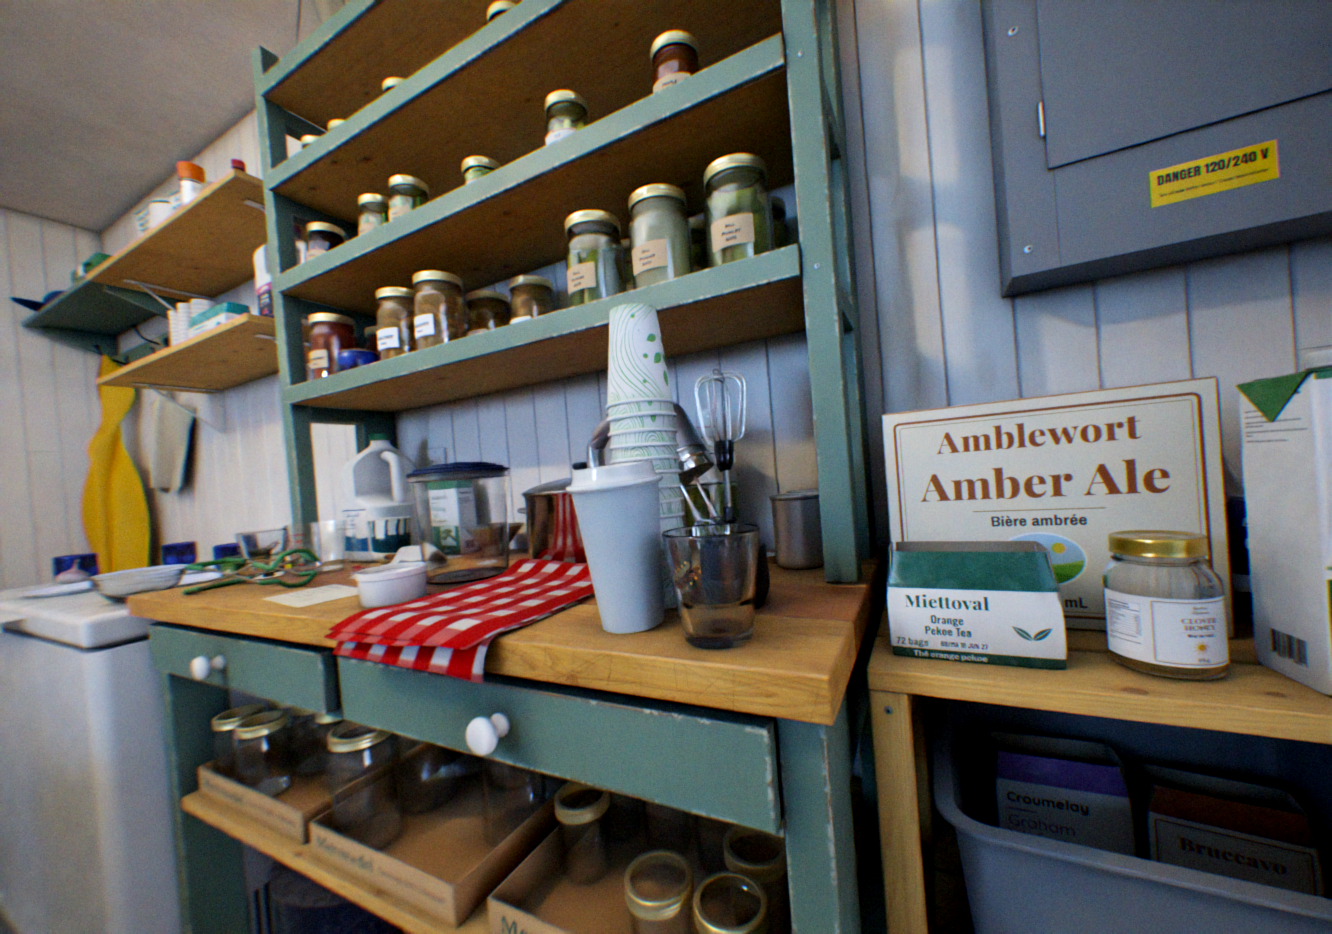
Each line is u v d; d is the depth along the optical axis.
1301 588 0.350
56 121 1.584
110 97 1.509
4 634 1.147
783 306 0.703
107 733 0.913
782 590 0.582
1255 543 0.387
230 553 1.386
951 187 0.736
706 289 0.645
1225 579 0.443
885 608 0.613
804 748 0.378
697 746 0.398
